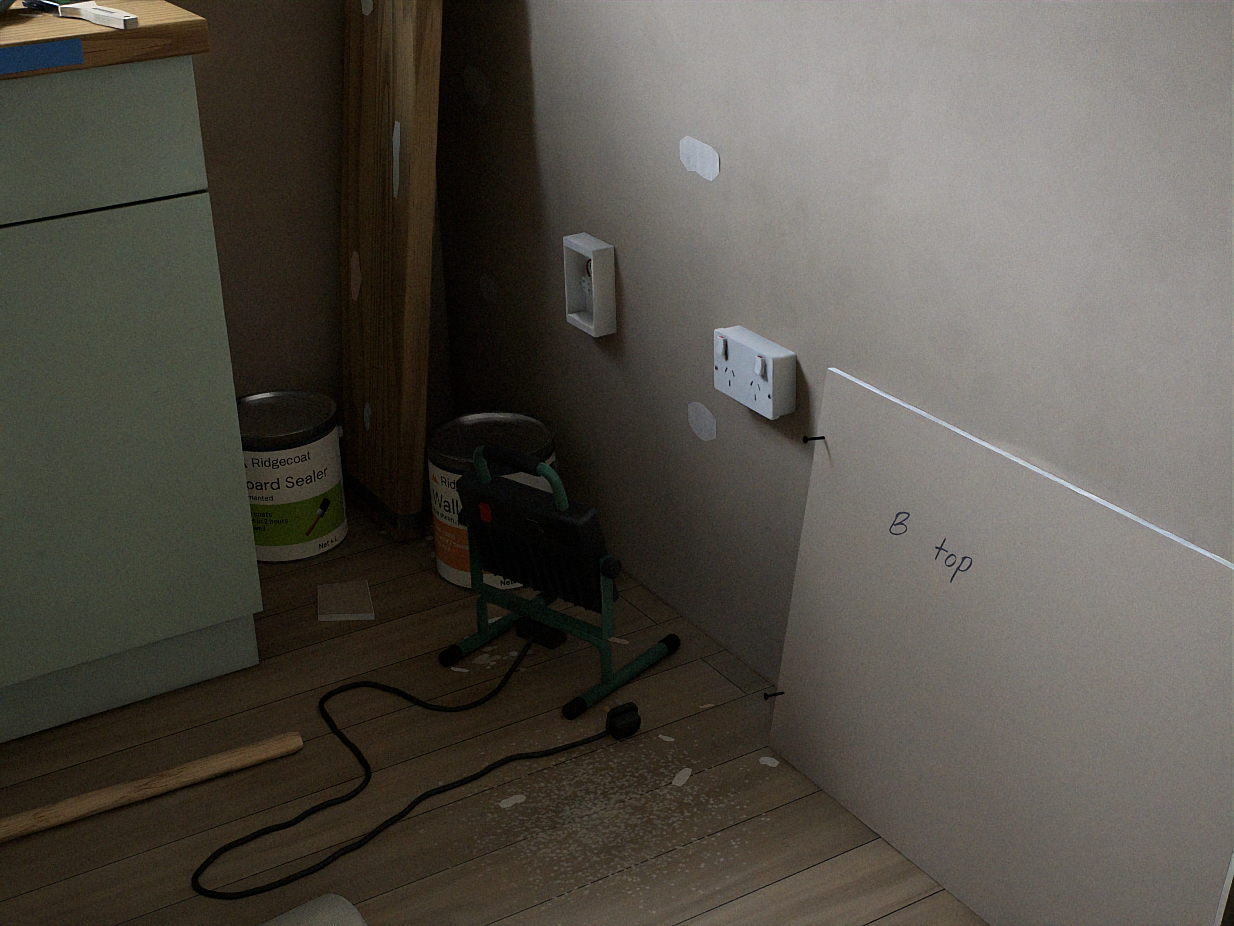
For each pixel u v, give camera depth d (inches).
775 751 77.05
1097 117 56.05
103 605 77.54
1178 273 54.69
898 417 68.10
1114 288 57.20
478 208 97.61
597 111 83.58
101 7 69.93
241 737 79.47
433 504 91.18
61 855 71.92
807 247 71.45
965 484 65.22
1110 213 56.56
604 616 79.83
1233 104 51.32
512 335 97.74
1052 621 62.02
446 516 90.21
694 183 77.68
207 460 77.74
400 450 94.38
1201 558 56.16
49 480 74.24
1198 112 52.50
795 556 77.84
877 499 69.62
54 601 76.26
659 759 76.90
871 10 64.41
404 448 94.39
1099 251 57.38
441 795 74.94
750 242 74.96
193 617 80.08
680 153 78.02
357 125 93.86
